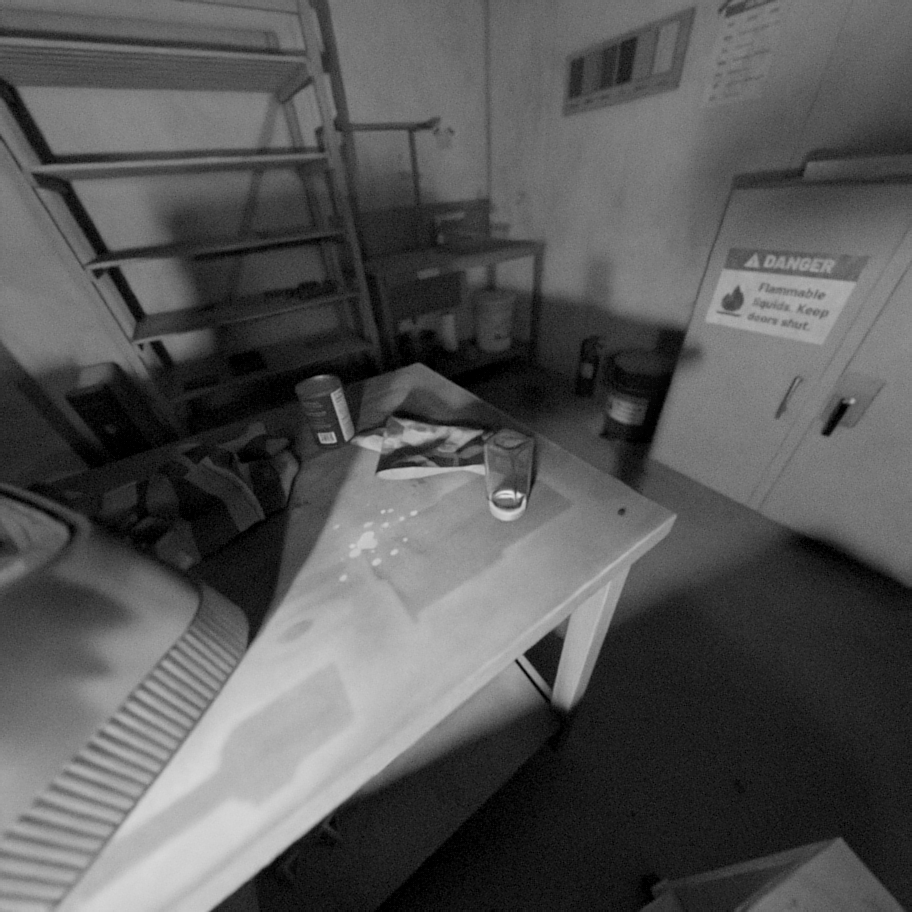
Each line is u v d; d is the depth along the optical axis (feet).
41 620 0.602
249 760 0.869
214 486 1.535
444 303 7.174
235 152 5.705
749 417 4.297
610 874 2.474
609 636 3.738
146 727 0.764
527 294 8.579
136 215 5.430
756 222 3.576
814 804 2.666
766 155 4.428
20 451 7.744
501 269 8.973
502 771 2.399
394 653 1.044
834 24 3.672
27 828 0.606
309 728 0.912
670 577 4.220
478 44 6.850
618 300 6.746
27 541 0.656
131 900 0.706
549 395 7.942
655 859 2.513
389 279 6.109
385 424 2.001
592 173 6.238
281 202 6.314
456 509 1.488
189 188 5.608
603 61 5.402
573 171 6.501
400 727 0.899
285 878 2.093
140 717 0.754
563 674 2.257
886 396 3.304
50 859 0.639
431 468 1.663
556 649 3.676
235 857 0.741
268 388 7.637
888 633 3.558
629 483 5.531
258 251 6.455
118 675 0.713
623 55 5.170
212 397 7.130
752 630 3.678
